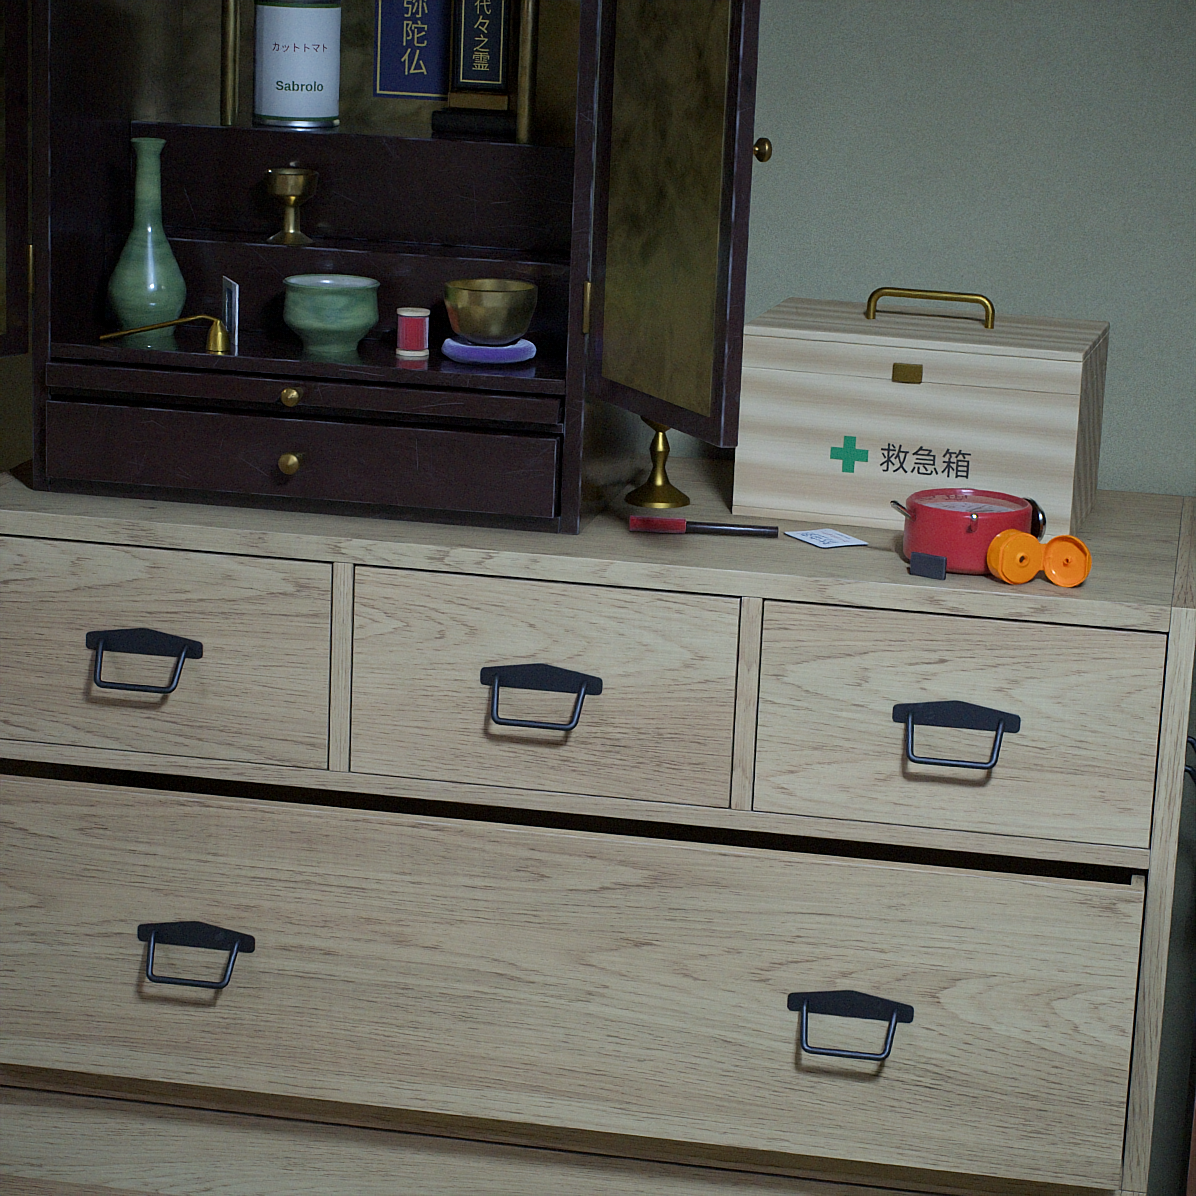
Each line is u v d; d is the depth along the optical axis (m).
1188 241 2.872
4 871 2.664
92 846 2.643
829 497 2.722
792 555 2.602
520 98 2.774
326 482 2.654
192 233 2.819
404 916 2.605
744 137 2.354
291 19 2.816
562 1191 2.692
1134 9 2.834
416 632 2.602
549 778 2.609
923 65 2.880
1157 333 2.896
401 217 2.810
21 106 2.635
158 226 2.730
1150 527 2.769
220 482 2.671
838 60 2.893
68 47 2.672
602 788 2.603
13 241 2.652
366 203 2.813
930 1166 2.570
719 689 2.565
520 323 2.668
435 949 2.607
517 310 2.658
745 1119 2.590
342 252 2.758
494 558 2.575
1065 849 2.542
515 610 2.582
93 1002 2.676
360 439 2.640
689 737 2.579
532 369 2.658
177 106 2.961
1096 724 2.514
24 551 2.650
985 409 2.670
